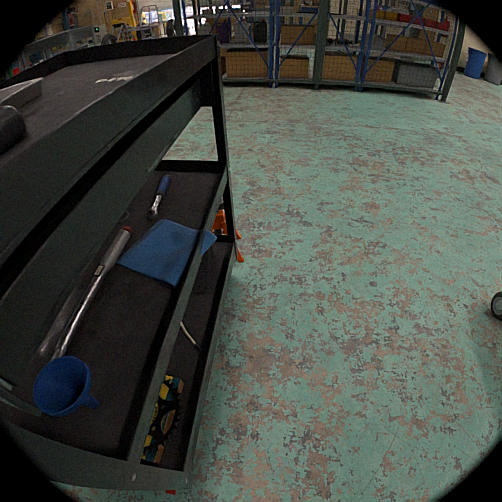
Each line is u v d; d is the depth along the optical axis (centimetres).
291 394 87.3
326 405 84.5
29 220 17.1
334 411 83.1
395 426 78.8
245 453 75.4
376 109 277.3
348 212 153.3
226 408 84.6
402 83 313.8
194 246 59.9
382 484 67.7
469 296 111.7
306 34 292.0
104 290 54.3
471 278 118.6
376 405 83.7
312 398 86.2
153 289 54.4
